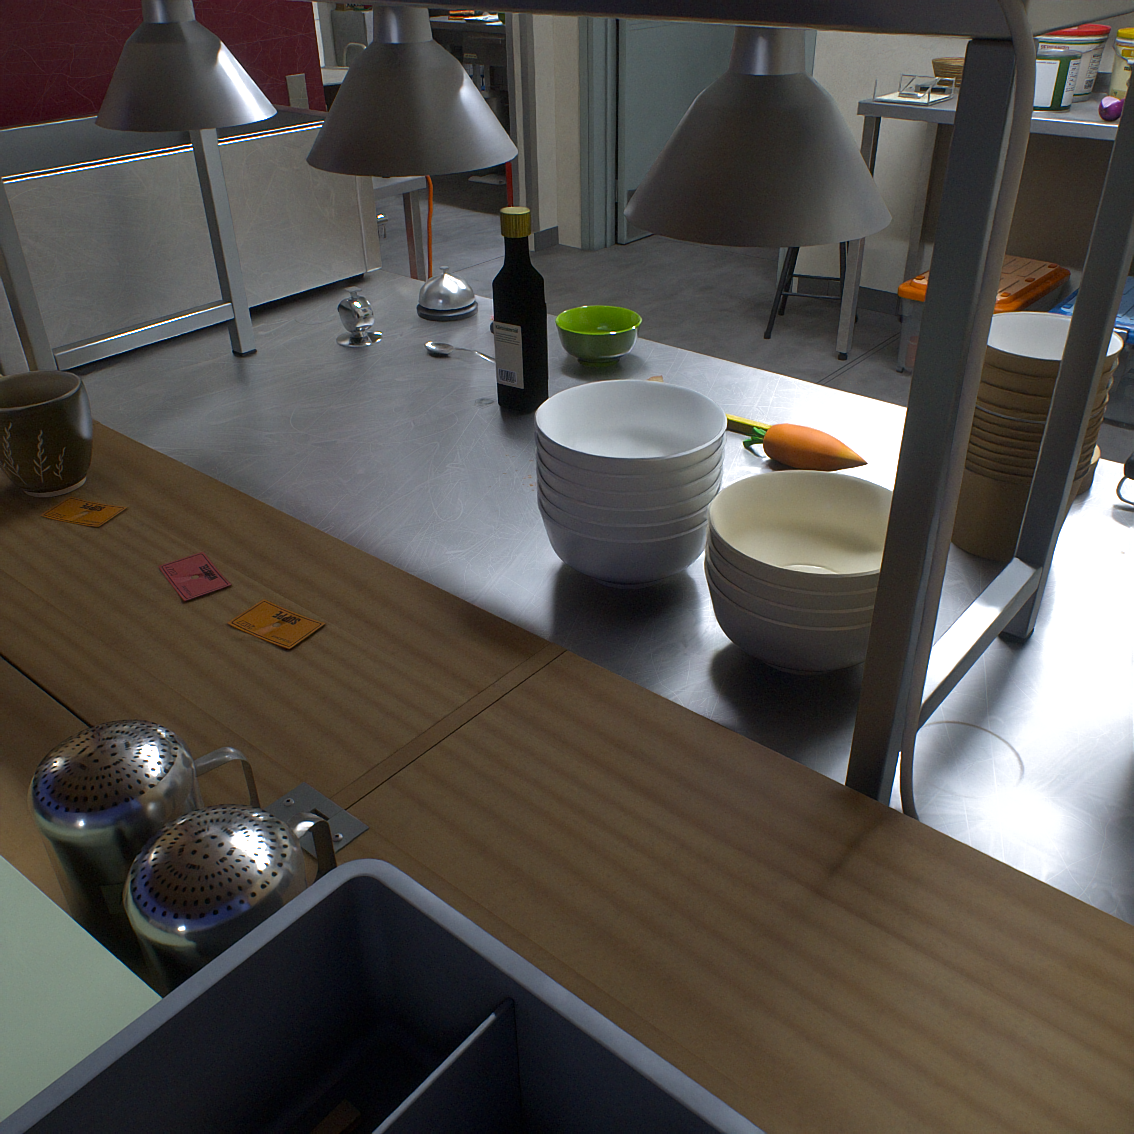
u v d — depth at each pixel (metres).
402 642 0.717
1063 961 0.494
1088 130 2.918
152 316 1.343
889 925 0.513
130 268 1.300
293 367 1.291
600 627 0.815
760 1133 0.325
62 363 1.150
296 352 1.335
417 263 3.774
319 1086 0.441
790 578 0.681
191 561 0.808
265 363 1.303
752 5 0.463
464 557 0.906
